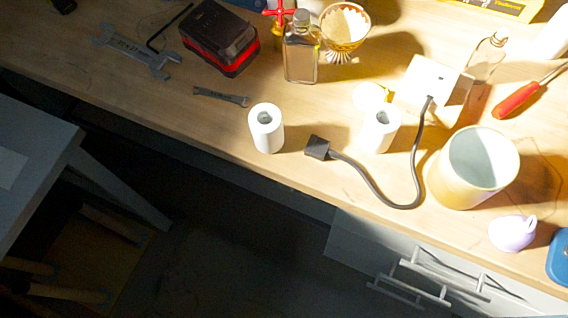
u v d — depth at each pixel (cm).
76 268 139.8
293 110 64.2
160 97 66.3
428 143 61.0
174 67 68.3
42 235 147.0
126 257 140.3
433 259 77.2
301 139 62.3
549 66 64.5
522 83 63.7
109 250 141.5
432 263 79.9
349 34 64.4
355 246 95.4
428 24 68.7
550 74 62.8
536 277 53.4
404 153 60.6
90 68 69.1
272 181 132.0
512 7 65.8
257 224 144.2
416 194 58.3
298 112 64.0
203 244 142.7
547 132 60.6
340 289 134.8
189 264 140.4
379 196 57.8
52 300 138.6
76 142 77.3
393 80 65.2
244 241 142.3
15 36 72.4
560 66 63.2
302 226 143.1
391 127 54.0
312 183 59.7
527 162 59.1
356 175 59.8
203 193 149.4
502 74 64.5
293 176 60.2
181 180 151.7
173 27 71.3
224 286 137.2
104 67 69.0
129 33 71.3
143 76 68.0
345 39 64.3
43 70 69.5
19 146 75.8
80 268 139.8
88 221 145.4
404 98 60.5
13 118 78.0
